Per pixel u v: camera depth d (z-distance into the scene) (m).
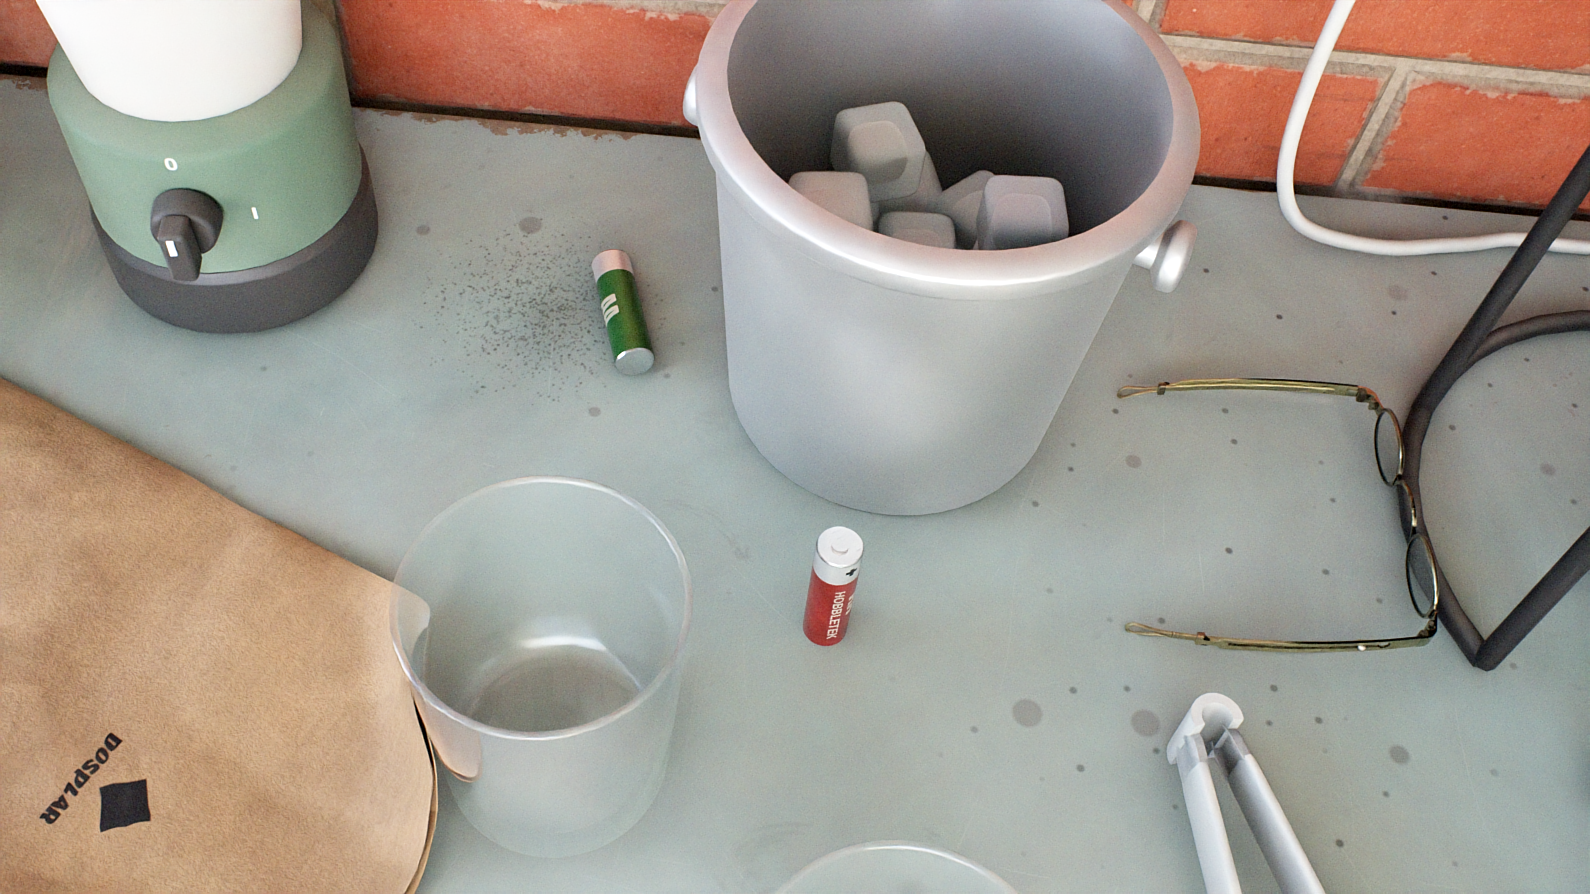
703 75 0.447
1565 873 0.469
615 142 0.627
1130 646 0.505
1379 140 0.622
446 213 0.597
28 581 0.484
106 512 0.499
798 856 0.456
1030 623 0.508
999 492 0.538
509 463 0.531
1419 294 0.608
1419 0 0.565
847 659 0.495
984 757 0.479
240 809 0.448
